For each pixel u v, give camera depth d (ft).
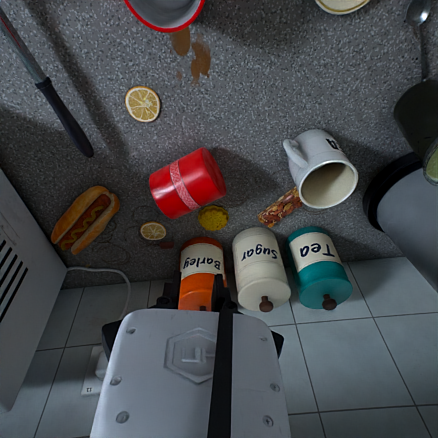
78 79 1.378
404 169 1.729
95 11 1.224
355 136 1.645
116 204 1.697
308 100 1.500
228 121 1.542
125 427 0.456
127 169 1.689
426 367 1.775
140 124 1.525
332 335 1.937
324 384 1.741
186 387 0.517
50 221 1.900
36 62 1.248
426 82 1.441
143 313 0.674
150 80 1.395
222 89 1.439
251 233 1.996
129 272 2.266
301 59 1.378
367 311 2.038
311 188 1.646
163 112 1.493
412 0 1.257
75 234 1.780
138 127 1.535
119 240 2.043
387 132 1.643
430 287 2.137
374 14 1.291
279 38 1.319
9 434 1.692
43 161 1.630
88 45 1.296
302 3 1.247
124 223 1.946
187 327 0.648
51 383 1.857
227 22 1.269
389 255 2.323
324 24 1.298
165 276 2.324
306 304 1.907
